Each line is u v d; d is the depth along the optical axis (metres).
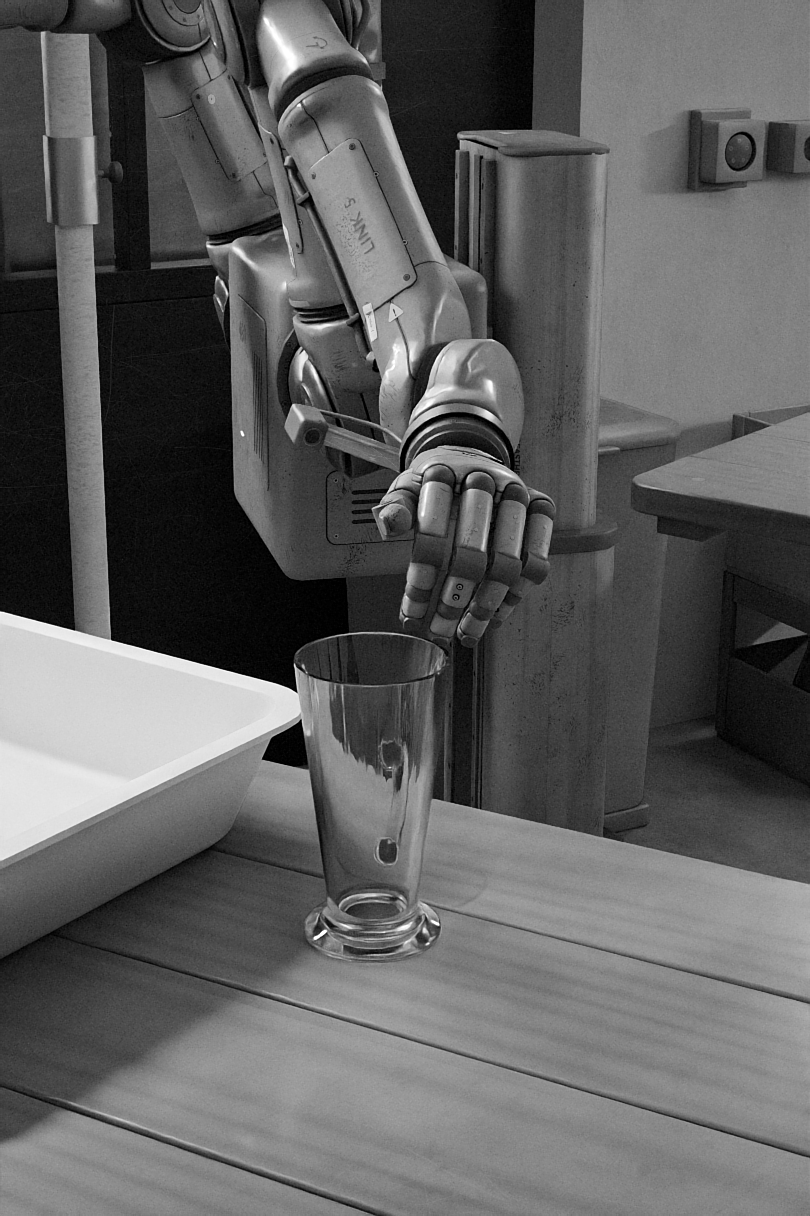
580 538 1.645
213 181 1.757
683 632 3.291
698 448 3.198
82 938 0.976
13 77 2.749
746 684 3.179
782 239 3.163
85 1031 0.891
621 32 2.910
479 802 1.754
